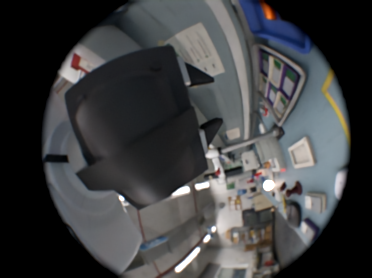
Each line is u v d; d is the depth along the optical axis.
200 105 0.449
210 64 0.252
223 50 0.200
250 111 0.527
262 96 0.292
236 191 3.296
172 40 0.155
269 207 2.043
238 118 0.591
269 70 0.157
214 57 0.226
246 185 3.181
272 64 0.135
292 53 0.052
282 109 0.199
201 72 0.069
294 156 0.194
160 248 0.817
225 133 0.776
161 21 0.086
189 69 0.062
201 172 0.069
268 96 0.258
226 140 0.919
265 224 1.967
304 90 0.083
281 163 0.284
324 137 0.058
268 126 0.389
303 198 0.122
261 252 1.125
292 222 0.116
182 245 1.644
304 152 0.137
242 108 0.487
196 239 2.467
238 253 1.643
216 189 3.738
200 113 0.474
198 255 1.945
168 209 2.243
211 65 0.256
